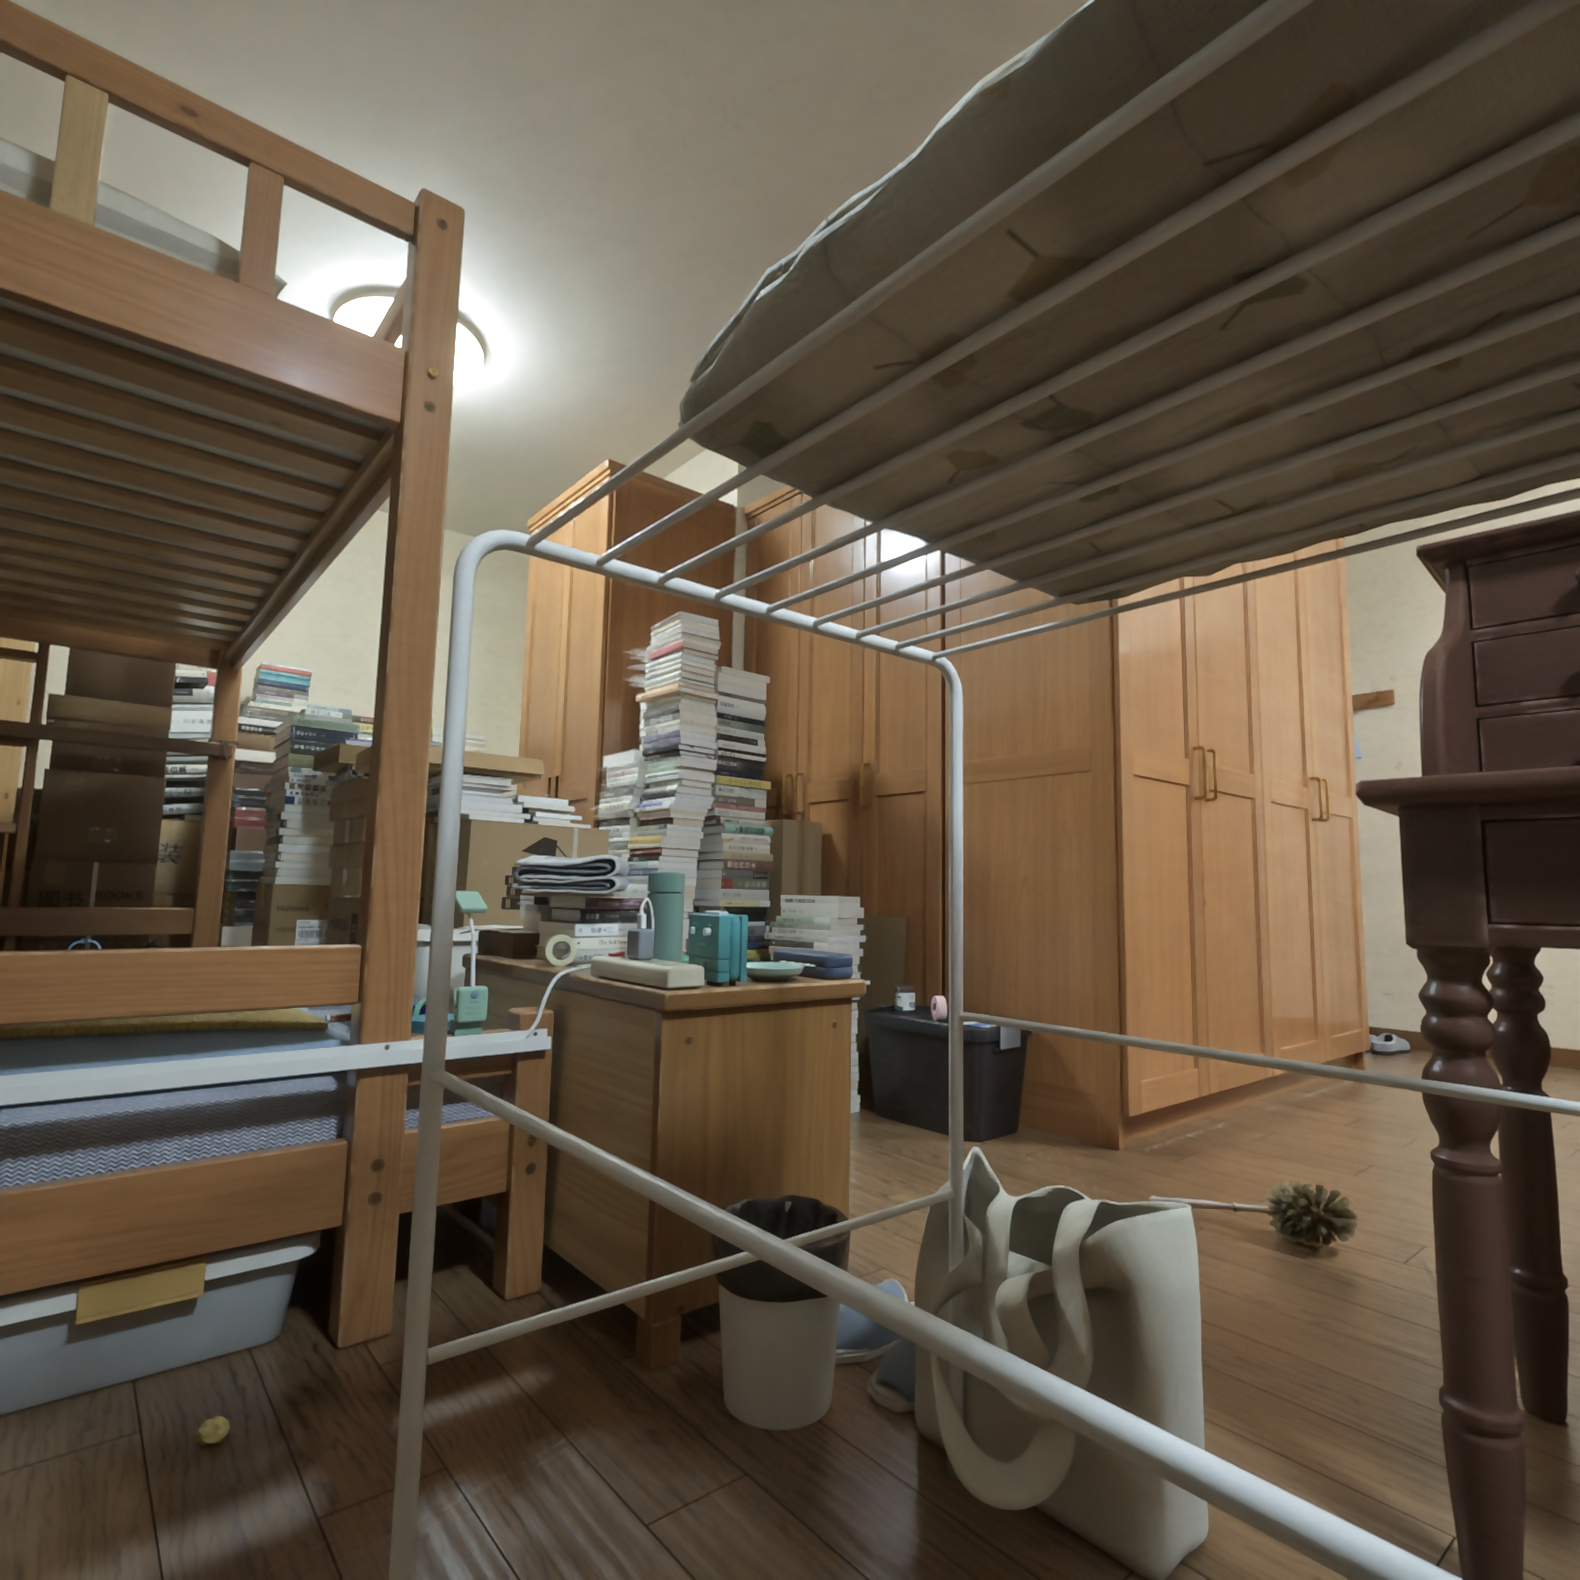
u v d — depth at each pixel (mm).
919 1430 1037
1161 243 372
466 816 2143
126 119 2319
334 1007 2052
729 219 2620
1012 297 423
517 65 2144
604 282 2903
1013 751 2594
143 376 1339
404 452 1337
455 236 1412
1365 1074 699
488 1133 1361
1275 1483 963
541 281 2905
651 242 2720
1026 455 576
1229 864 2723
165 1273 1107
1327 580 3458
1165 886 2455
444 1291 1379
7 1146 1046
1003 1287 894
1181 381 486
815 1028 1382
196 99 1206
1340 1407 1112
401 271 2871
